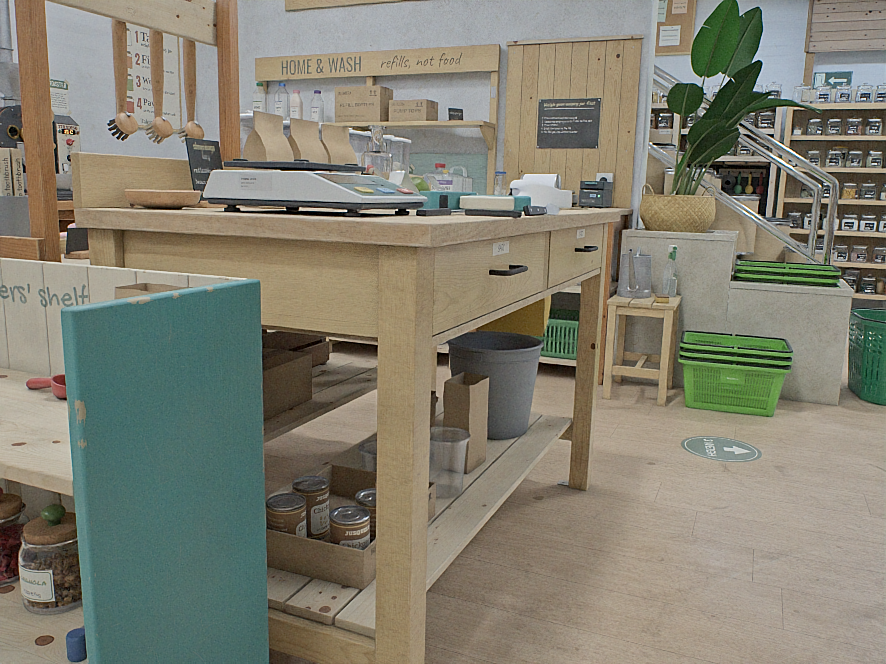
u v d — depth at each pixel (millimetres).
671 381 3596
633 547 1960
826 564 1890
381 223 987
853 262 6202
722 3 3214
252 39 4658
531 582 1770
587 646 1522
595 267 2120
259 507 1024
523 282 1474
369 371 2556
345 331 1083
